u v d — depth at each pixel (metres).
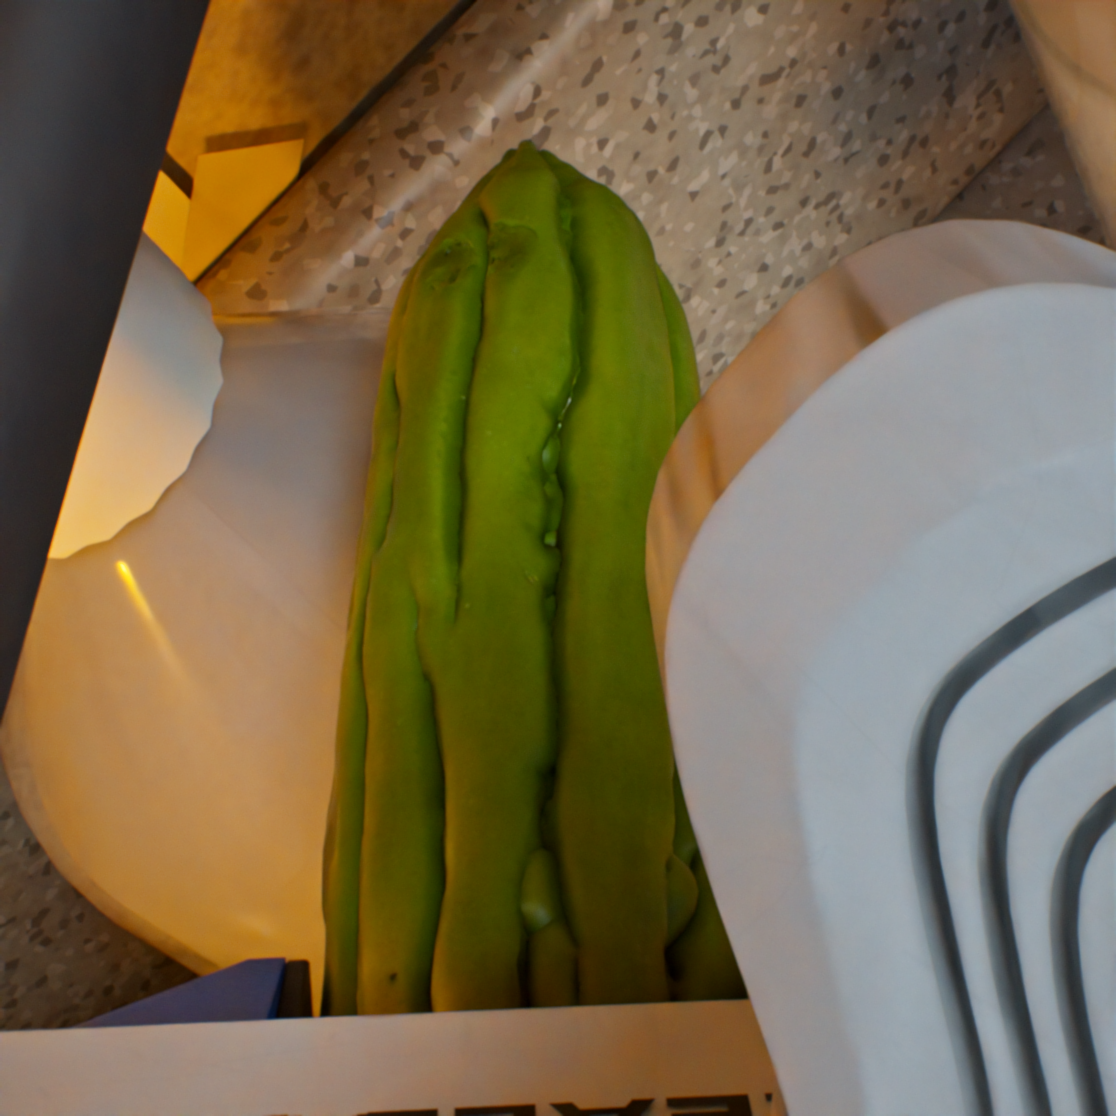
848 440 0.091
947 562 0.089
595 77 0.390
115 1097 0.164
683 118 0.407
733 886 0.096
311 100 0.388
